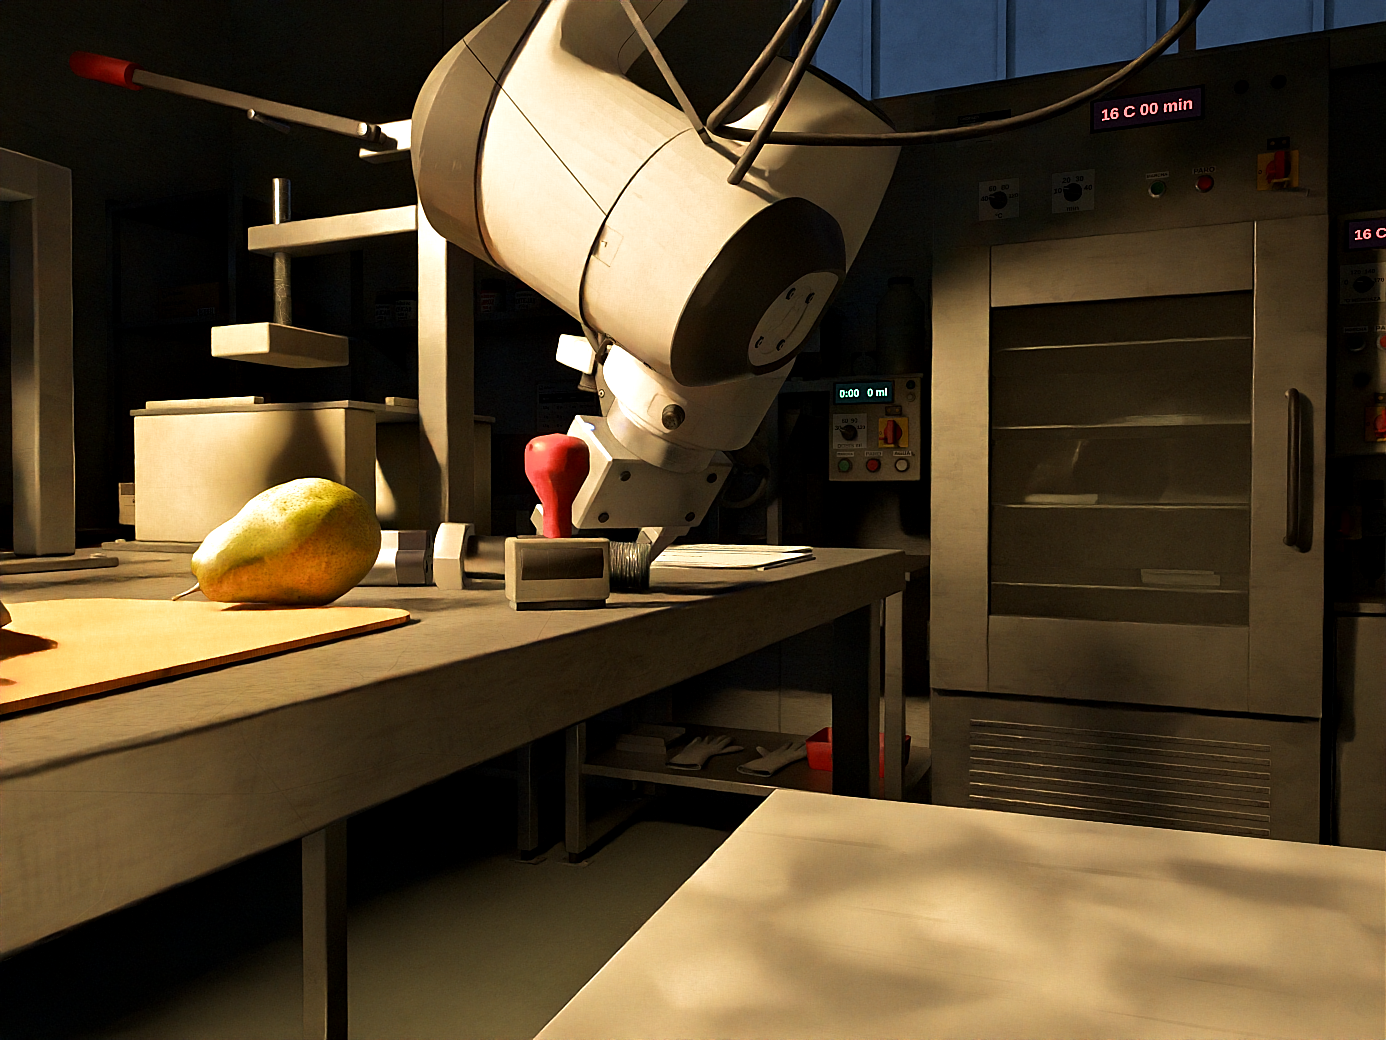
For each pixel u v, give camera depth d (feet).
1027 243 6.599
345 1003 4.160
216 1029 5.696
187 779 0.823
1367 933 0.641
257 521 1.520
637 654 1.554
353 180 11.439
